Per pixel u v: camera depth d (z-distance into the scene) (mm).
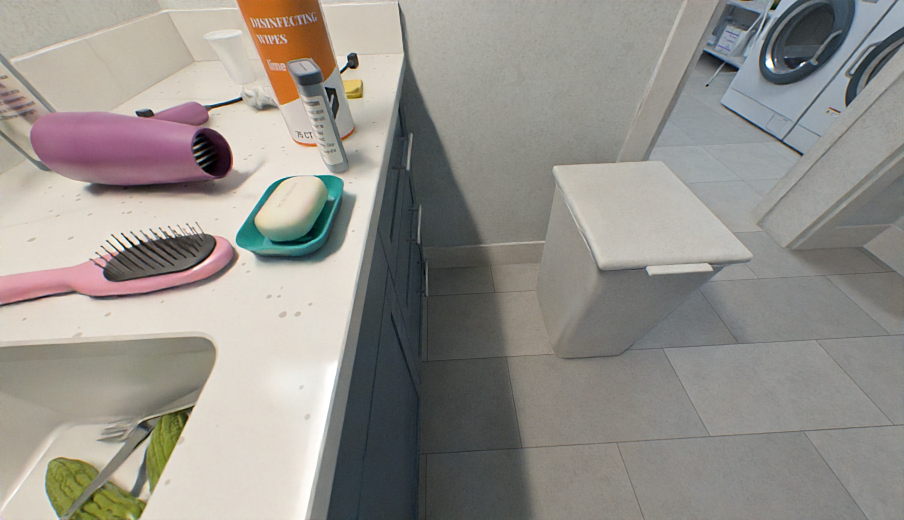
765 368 1085
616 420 983
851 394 1021
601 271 715
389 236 587
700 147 2126
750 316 1226
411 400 774
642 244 698
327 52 396
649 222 748
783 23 2051
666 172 893
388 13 718
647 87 887
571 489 866
